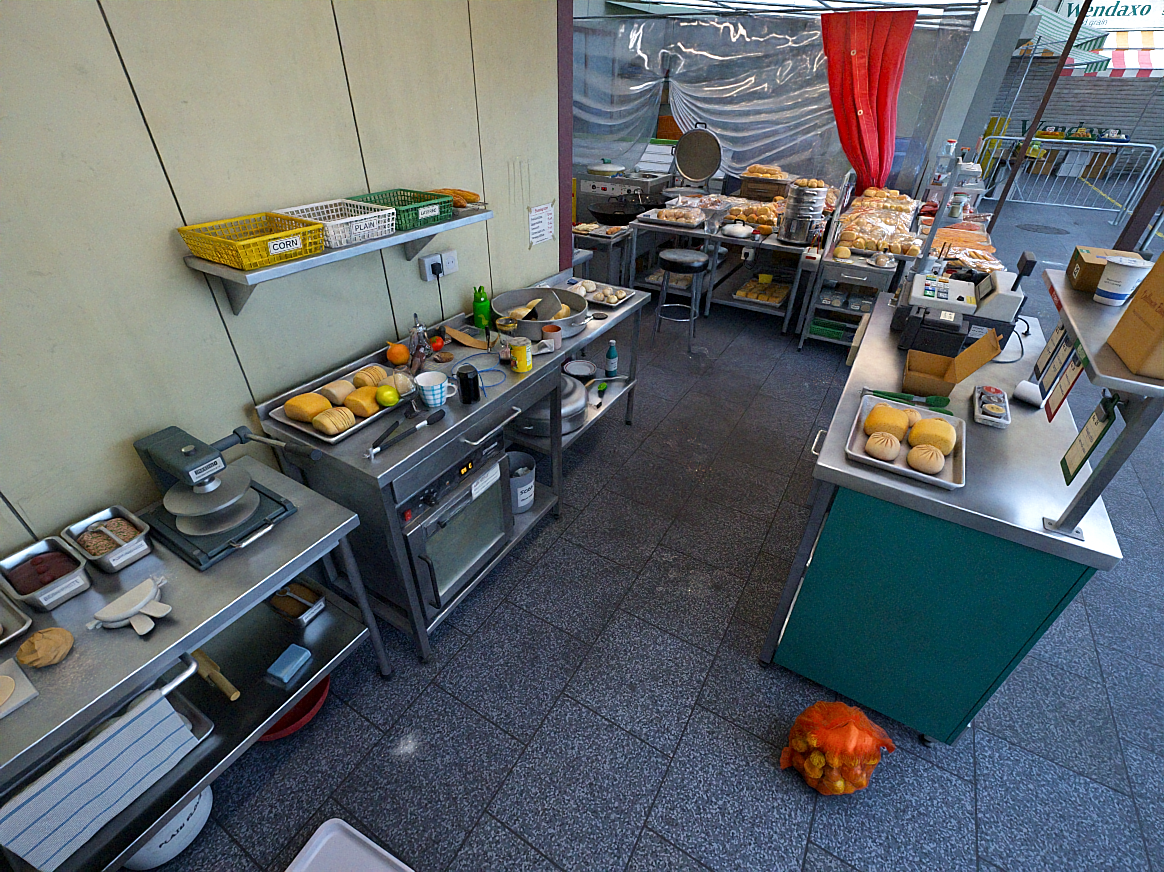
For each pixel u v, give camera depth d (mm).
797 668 1740
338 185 1610
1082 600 2112
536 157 2376
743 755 1600
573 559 2241
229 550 1254
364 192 1692
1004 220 8256
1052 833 1447
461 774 1541
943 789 1533
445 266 2047
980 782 1550
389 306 1916
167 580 1194
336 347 1776
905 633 1458
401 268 1910
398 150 1752
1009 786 1543
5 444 1137
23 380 1131
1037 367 1579
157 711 1028
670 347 4054
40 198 1071
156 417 1372
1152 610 2078
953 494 1253
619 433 3050
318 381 1667
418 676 1790
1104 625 2015
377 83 1618
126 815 1187
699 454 2892
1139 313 1016
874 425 1423
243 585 1186
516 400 1804
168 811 1197
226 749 1307
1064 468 1172
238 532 1273
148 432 1366
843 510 1375
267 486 1472
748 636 1945
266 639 1563
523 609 2025
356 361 1774
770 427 3134
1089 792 1533
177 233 1290
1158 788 1546
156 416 1371
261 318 1529
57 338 1158
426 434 1508
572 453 2877
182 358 1383
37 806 896
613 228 4465
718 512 2504
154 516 1339
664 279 3780
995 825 1460
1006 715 1718
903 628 1454
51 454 1209
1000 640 1323
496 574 2165
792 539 2365
